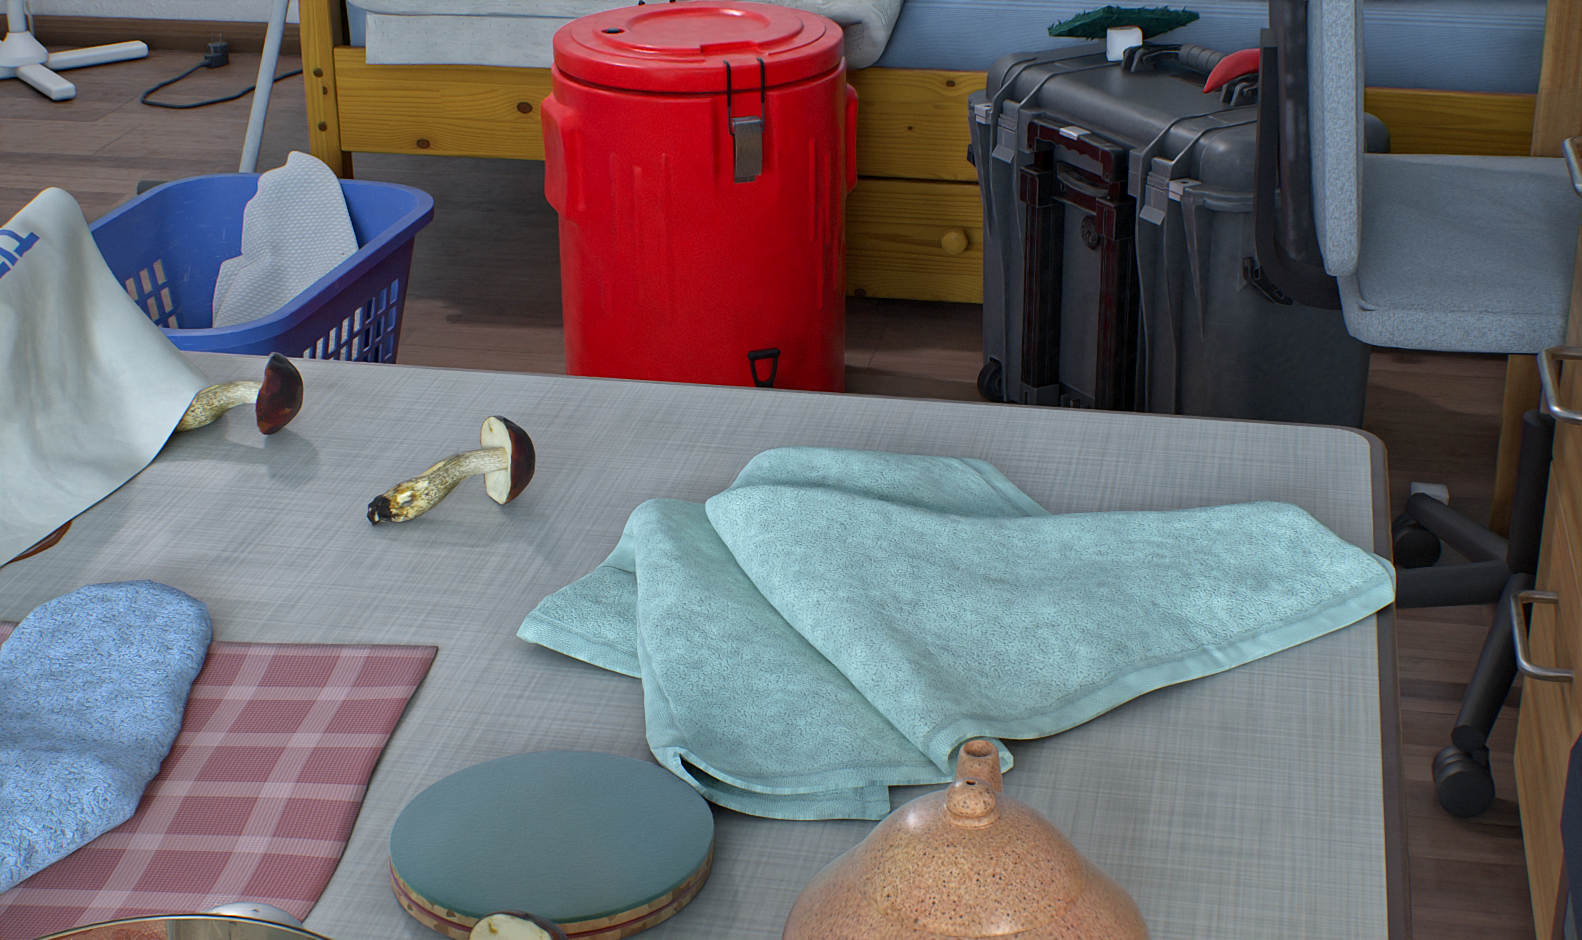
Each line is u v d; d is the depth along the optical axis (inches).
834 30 113.31
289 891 28.59
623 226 111.06
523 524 37.91
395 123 131.49
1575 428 72.80
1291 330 104.63
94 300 41.69
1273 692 32.75
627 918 27.51
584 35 112.35
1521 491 90.14
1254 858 29.06
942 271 128.73
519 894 27.67
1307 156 79.26
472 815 29.22
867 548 34.47
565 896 27.62
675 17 115.42
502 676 33.41
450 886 27.83
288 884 28.72
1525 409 100.91
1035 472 39.50
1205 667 33.13
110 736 31.31
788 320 113.27
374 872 29.00
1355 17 76.74
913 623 33.06
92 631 33.99
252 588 35.98
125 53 183.42
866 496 36.58
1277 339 104.41
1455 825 84.02
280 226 120.88
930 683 31.69
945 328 129.20
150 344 41.83
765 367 113.50
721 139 108.87
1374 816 29.88
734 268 111.11
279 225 120.88
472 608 35.30
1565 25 94.59
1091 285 110.88
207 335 101.41
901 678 31.73
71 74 180.75
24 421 39.15
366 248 111.37
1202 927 27.77
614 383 43.27
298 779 30.91
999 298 117.54
